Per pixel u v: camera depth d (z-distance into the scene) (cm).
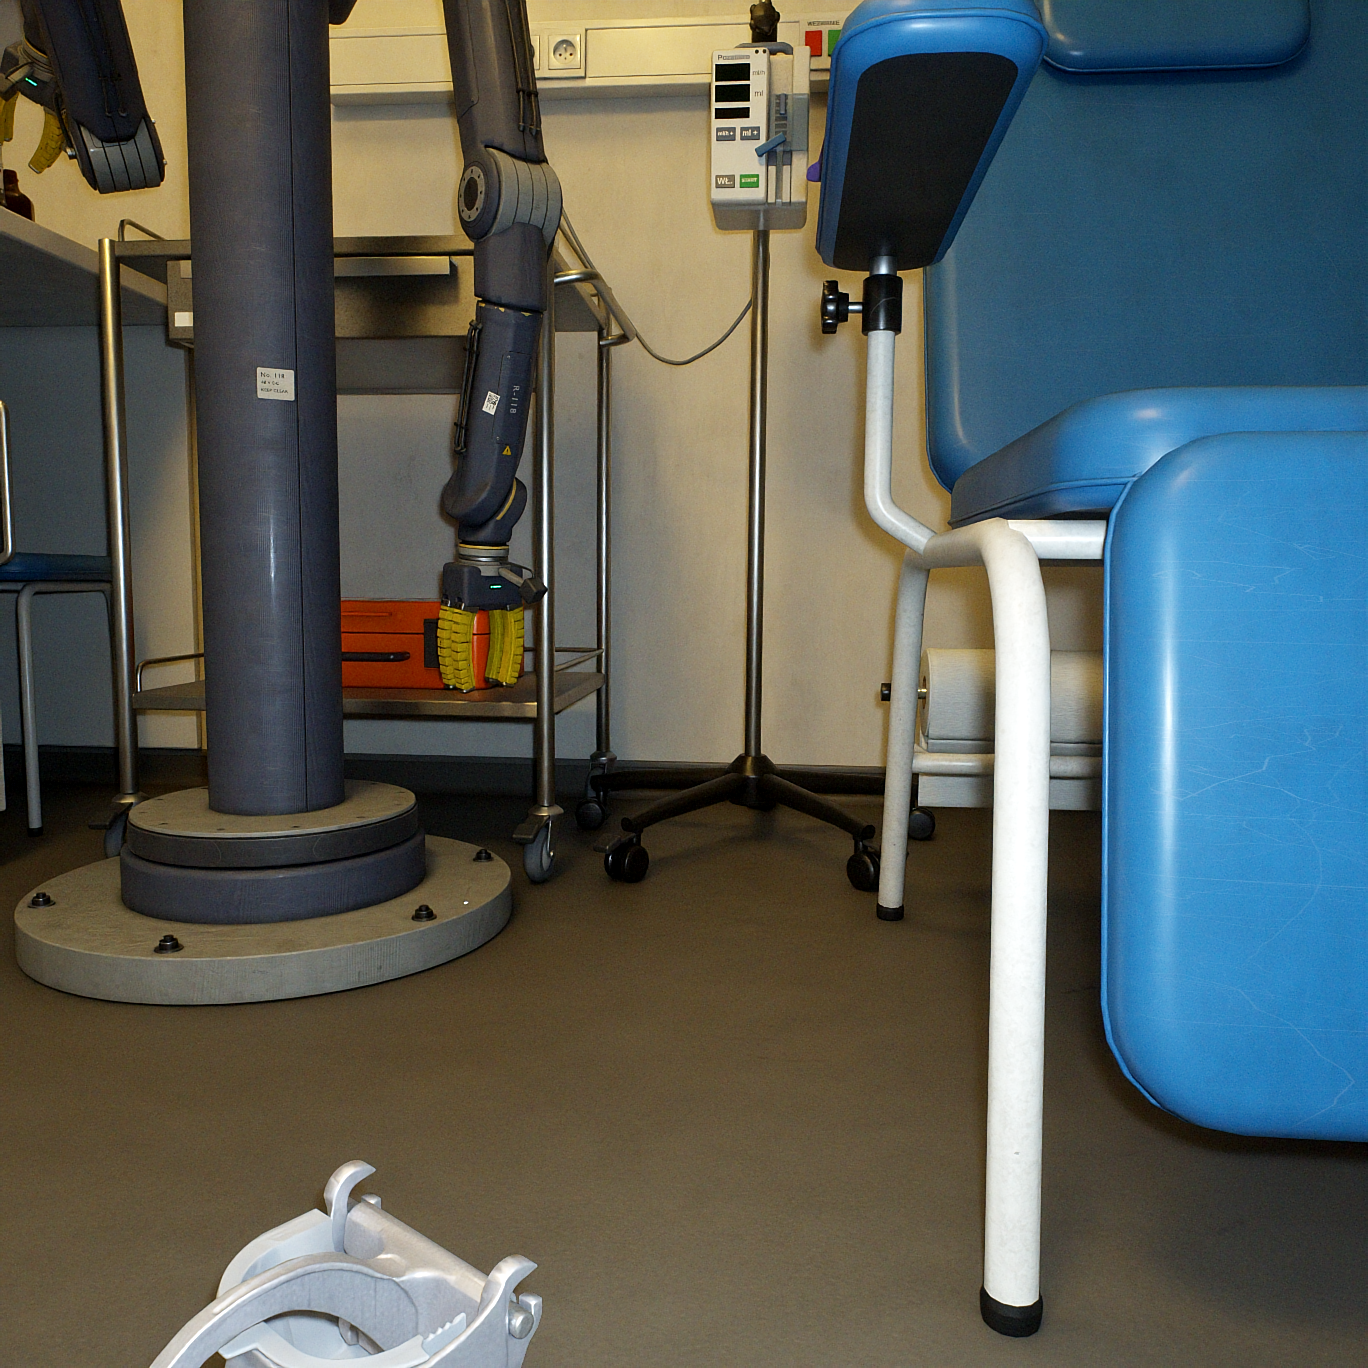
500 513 136.8
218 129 115.9
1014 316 119.7
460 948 119.1
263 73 115.8
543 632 147.4
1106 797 58.7
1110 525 59.3
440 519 205.5
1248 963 54.2
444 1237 68.9
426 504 205.5
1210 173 122.6
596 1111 85.4
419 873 130.2
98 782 215.2
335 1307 46.4
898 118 66.1
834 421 197.2
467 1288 47.6
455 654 138.8
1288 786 54.3
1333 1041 53.6
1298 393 58.6
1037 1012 60.3
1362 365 114.5
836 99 65.1
